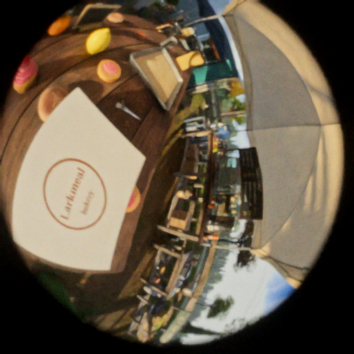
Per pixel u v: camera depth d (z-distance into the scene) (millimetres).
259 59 717
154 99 373
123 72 234
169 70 480
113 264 171
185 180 2338
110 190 148
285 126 986
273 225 916
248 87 1475
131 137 282
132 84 273
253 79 1234
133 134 301
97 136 131
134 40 238
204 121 2435
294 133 767
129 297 700
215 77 2733
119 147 168
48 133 61
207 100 7599
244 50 844
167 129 449
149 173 343
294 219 466
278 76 583
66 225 72
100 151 137
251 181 1681
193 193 3047
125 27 172
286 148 973
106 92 200
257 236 1119
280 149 1140
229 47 2479
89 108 114
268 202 1263
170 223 1711
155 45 366
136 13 780
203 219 1321
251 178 1710
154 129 372
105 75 173
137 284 986
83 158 112
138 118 300
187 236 1304
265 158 1635
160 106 407
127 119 268
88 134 118
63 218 72
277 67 484
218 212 2362
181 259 1096
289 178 837
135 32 227
